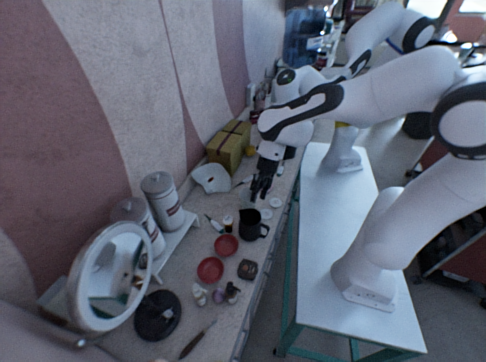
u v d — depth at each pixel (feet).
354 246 2.241
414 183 1.597
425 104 1.359
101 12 1.600
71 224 1.810
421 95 1.292
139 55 1.990
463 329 4.281
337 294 2.564
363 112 1.530
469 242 3.722
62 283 1.796
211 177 3.428
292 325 2.608
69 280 1.195
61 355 1.043
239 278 2.458
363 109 1.517
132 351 2.019
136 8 1.844
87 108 1.686
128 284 1.568
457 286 4.536
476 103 1.010
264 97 4.984
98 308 1.322
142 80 2.092
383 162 7.855
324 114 1.660
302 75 2.623
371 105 1.474
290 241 5.000
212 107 3.469
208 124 3.492
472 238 3.670
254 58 4.561
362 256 2.153
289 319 4.496
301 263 2.842
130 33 1.853
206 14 2.726
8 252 1.455
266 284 5.001
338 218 3.318
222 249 2.698
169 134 2.668
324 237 3.098
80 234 1.910
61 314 1.809
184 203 3.264
